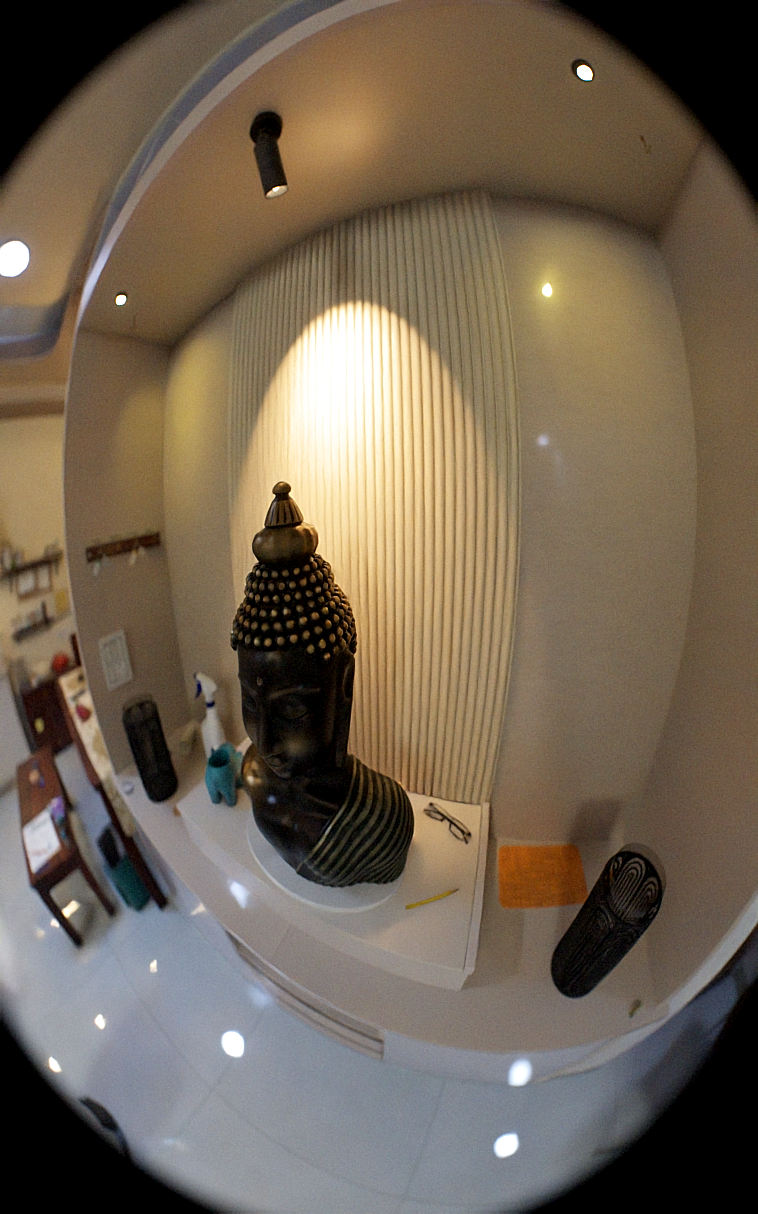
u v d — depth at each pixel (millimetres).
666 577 367
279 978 483
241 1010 610
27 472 1211
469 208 358
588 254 295
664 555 363
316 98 154
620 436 368
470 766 593
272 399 617
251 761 515
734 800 126
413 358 485
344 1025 412
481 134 203
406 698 621
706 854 153
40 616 1492
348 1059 505
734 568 199
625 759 450
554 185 247
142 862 854
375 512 578
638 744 432
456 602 544
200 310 654
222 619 840
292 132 213
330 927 380
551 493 450
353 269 484
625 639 426
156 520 868
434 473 522
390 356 502
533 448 448
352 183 353
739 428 141
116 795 785
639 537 385
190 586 888
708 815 182
